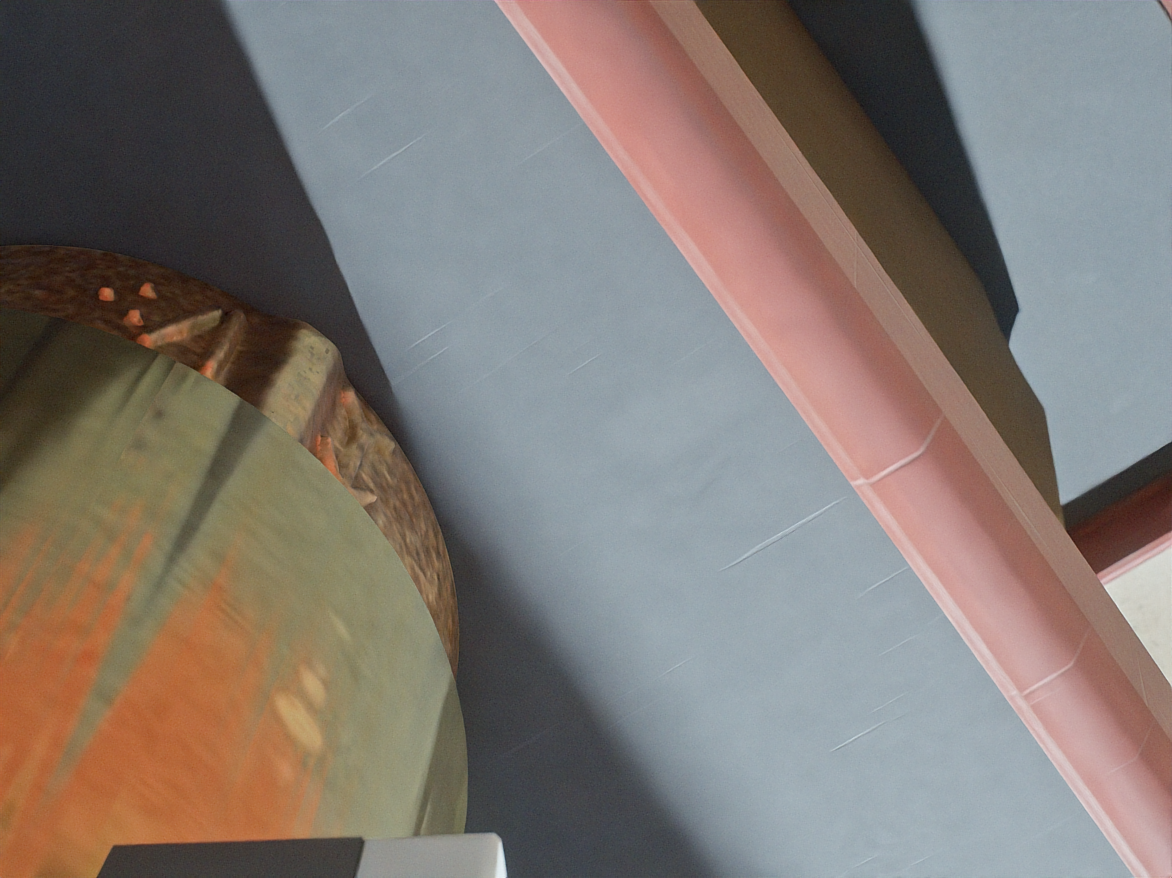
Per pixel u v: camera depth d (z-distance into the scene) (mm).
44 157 155
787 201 123
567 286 156
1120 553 812
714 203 121
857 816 171
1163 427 819
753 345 125
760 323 123
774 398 158
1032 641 130
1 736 106
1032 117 779
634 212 154
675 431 160
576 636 167
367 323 159
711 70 142
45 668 111
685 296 156
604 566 164
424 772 137
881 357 125
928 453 126
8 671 110
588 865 174
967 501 127
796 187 145
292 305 158
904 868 172
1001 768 168
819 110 719
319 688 127
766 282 122
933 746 168
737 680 167
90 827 105
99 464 127
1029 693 131
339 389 155
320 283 158
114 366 136
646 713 169
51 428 128
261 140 154
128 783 109
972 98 778
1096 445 824
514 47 150
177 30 151
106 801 107
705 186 121
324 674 129
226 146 154
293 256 157
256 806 116
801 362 124
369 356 159
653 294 156
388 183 154
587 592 165
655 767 171
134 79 153
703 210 121
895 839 172
